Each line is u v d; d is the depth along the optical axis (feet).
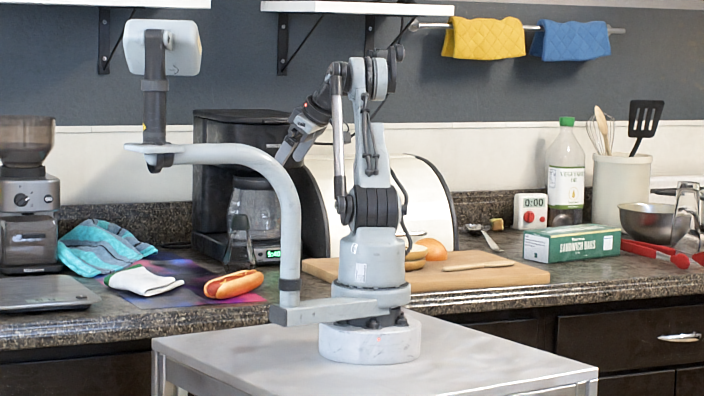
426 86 9.711
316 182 8.514
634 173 9.837
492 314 7.837
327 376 5.868
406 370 6.007
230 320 6.988
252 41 9.078
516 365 6.149
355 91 6.362
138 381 6.891
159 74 5.469
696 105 10.825
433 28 9.489
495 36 9.621
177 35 5.562
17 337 6.504
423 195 8.777
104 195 8.760
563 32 9.891
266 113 8.379
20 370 6.613
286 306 5.864
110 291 7.342
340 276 6.210
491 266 8.009
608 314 8.169
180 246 8.755
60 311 6.813
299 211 5.831
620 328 8.223
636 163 9.819
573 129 10.325
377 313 6.106
